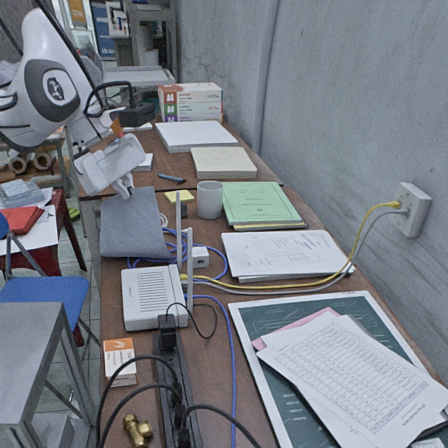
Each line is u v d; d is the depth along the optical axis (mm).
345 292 870
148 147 1599
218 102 1791
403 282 867
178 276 877
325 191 1164
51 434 1250
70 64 689
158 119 1952
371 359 709
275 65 1369
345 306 837
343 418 623
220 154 1441
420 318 826
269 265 935
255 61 1459
